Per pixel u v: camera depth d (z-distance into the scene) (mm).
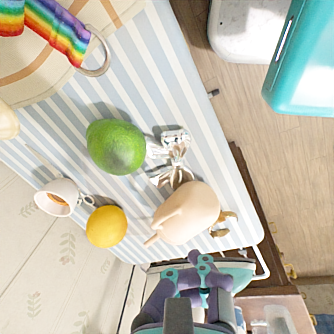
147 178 313
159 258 467
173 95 228
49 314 391
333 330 1633
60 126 273
